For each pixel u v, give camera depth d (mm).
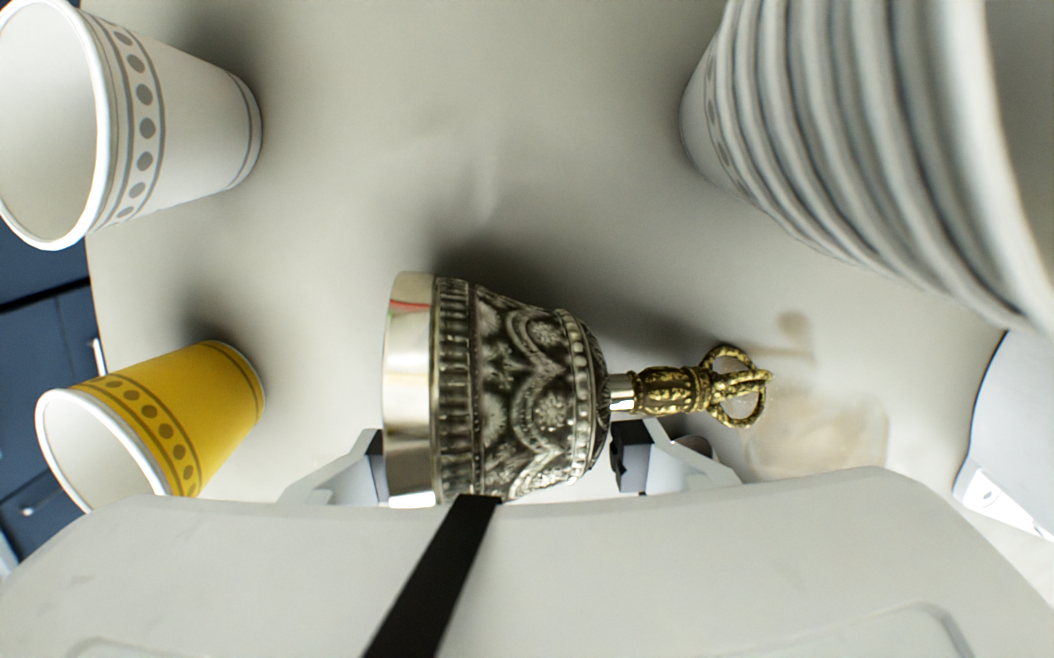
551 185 159
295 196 167
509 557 71
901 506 75
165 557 64
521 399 116
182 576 61
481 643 55
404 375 103
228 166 145
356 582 65
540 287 173
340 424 206
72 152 117
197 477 149
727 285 167
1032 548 210
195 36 144
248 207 170
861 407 181
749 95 63
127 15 141
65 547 59
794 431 187
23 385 690
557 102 148
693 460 110
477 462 109
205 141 125
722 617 58
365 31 143
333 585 64
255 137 154
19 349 673
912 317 164
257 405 196
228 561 66
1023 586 51
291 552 70
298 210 169
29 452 712
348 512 81
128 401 129
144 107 95
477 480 111
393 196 165
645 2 133
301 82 150
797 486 85
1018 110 61
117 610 52
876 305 164
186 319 193
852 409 182
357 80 149
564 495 210
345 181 164
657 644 55
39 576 51
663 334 176
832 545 68
